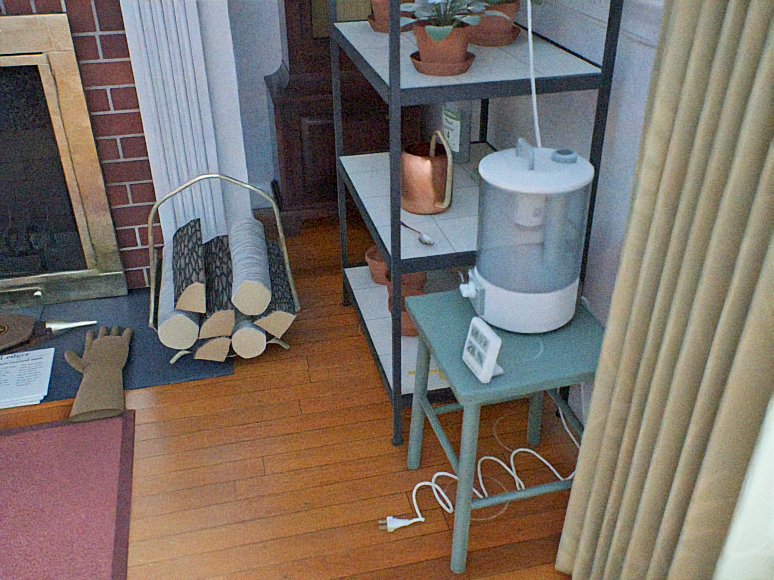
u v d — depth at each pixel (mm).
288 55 2287
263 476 1555
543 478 1539
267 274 1844
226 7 1910
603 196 1482
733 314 811
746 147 762
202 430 1681
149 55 1878
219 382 1831
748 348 790
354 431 1670
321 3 2419
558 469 1560
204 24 1918
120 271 2147
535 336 1267
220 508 1482
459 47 1311
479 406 1186
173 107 1946
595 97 1464
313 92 2314
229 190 2148
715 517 909
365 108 2364
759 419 835
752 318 773
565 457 1591
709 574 957
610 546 1138
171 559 1379
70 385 1823
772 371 804
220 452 1619
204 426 1693
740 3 757
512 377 1170
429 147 1632
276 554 1384
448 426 1680
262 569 1356
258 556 1381
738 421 837
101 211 2049
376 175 1791
